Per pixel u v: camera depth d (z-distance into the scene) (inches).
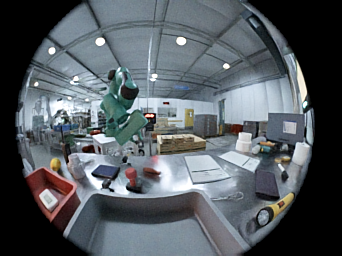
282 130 10.66
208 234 2.29
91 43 77.40
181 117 321.27
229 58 138.09
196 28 78.91
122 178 9.92
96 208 3.56
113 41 98.22
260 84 115.68
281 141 10.81
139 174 11.40
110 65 182.35
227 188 6.99
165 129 203.23
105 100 14.05
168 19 65.61
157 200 5.24
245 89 171.53
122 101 15.79
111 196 4.62
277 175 3.90
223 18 37.60
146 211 5.02
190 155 18.23
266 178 4.69
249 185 5.85
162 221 4.22
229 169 10.76
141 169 12.82
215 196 6.38
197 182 9.20
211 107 340.34
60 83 145.51
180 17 59.55
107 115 29.04
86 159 12.81
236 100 215.50
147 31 91.85
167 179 10.50
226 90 250.45
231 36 69.13
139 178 10.45
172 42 125.15
